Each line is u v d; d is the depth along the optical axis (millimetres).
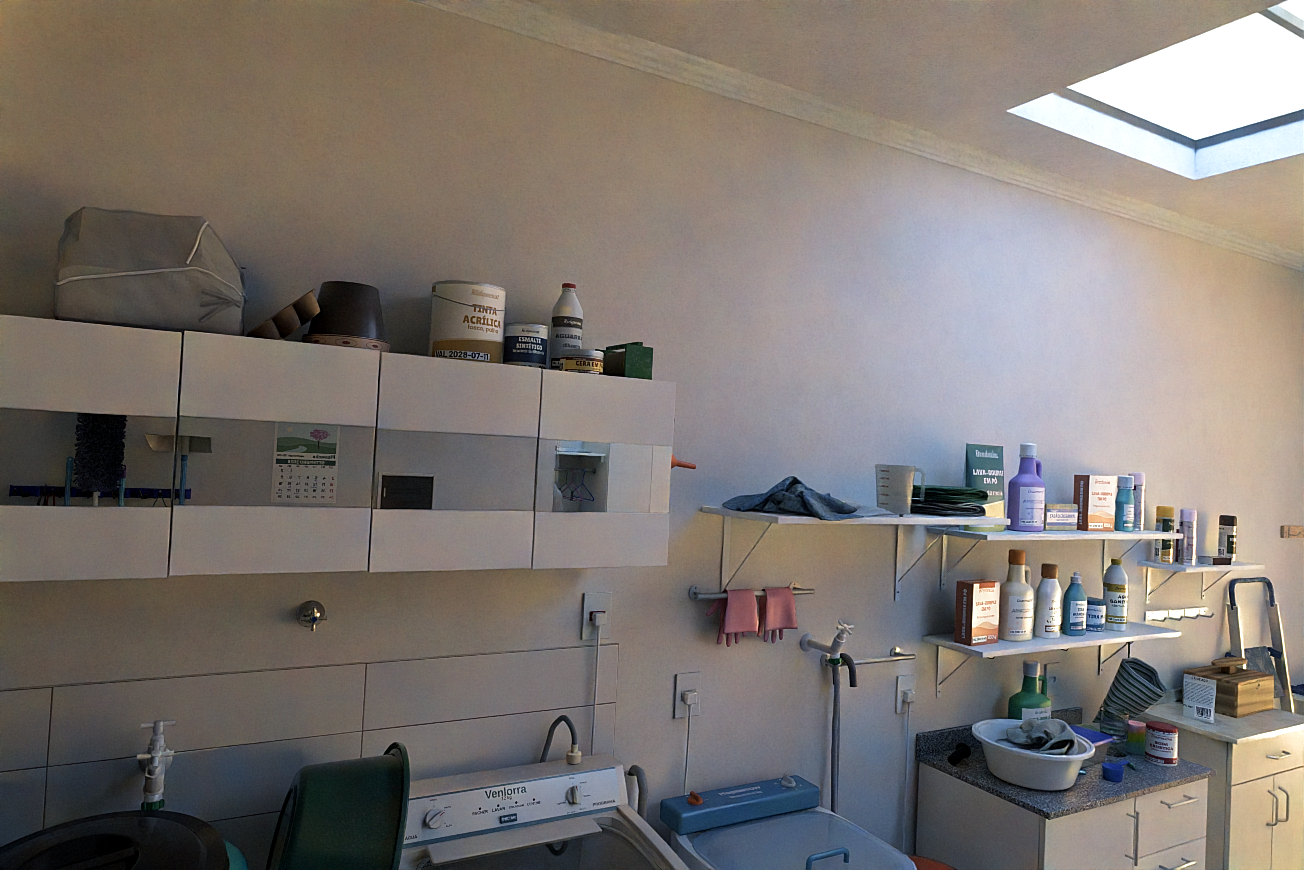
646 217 2336
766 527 2543
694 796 2287
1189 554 3406
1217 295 3769
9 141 1640
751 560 2517
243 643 1846
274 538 1620
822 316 2647
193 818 1556
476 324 1891
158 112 1763
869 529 2748
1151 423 3524
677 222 2385
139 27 1746
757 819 2334
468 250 2089
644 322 2334
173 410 1536
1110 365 3383
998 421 3055
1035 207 3151
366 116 1969
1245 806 3159
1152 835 2692
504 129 2134
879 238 2765
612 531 1976
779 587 2496
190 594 1795
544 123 2187
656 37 2254
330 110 1930
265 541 1612
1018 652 2732
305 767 1732
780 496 2229
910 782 2844
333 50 1932
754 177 2516
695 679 2411
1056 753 2595
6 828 1635
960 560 2852
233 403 1584
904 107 2616
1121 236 3415
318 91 1917
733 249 2480
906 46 2237
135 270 1540
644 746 2340
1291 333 4096
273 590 1875
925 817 2812
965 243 2966
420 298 2032
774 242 2554
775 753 2564
